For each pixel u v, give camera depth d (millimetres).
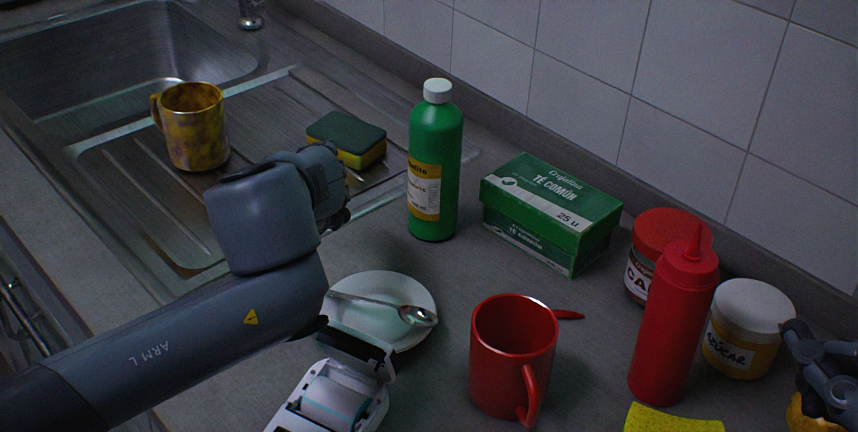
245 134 1173
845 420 487
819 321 900
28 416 502
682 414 806
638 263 880
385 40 1292
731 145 904
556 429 788
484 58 1145
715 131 912
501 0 1077
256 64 1343
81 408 521
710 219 961
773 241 913
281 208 606
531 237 962
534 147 1128
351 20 1342
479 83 1174
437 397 814
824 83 798
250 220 600
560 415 801
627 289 912
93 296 912
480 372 770
